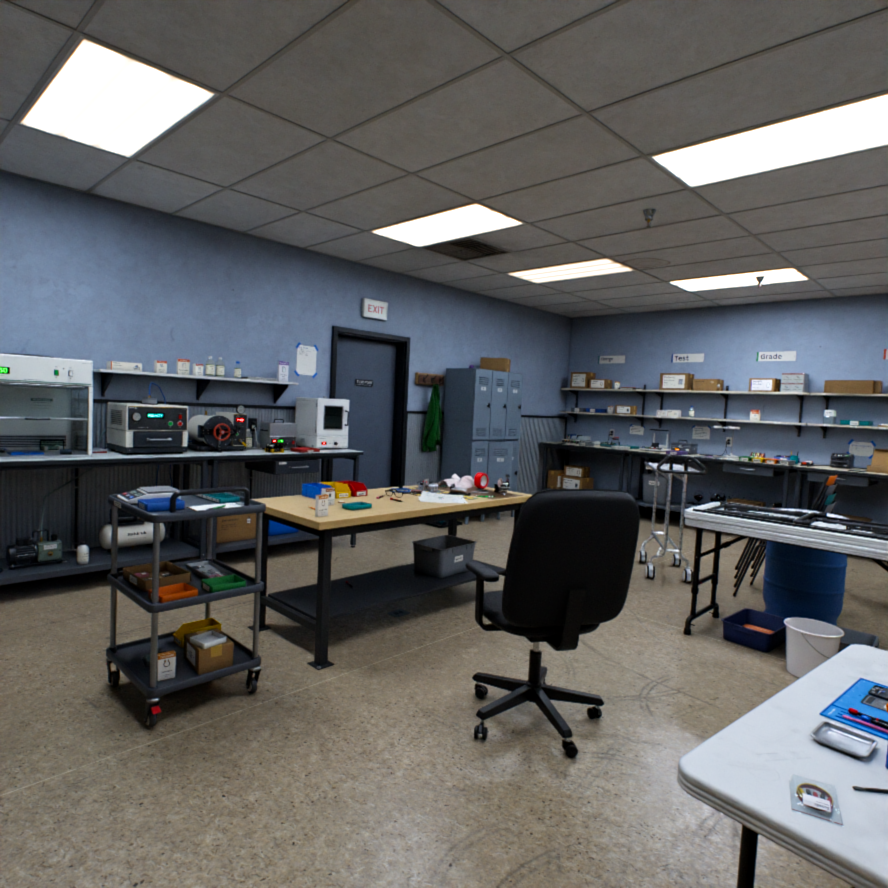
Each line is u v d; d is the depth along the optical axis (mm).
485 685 2923
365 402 6479
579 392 8941
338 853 1793
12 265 4074
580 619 2317
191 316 4964
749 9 2068
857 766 1300
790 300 6945
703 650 3499
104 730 2378
